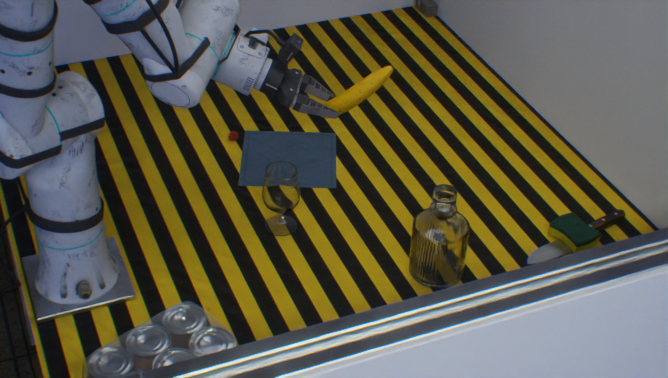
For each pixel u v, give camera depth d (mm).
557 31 2341
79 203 1778
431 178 2258
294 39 1833
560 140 2399
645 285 787
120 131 2364
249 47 1839
